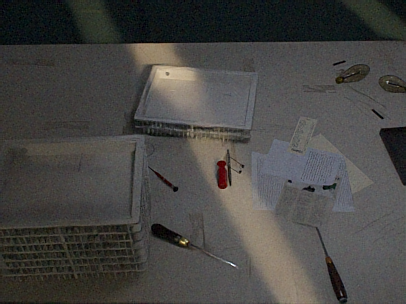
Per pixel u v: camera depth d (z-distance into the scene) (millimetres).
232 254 1393
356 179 1557
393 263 1359
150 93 1767
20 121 1779
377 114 1743
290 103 1799
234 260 1380
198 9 3585
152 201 1524
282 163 1607
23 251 1254
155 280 1346
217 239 1427
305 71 1918
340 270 1350
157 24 3473
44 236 1226
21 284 1350
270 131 1708
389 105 1777
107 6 3648
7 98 1864
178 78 1850
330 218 1463
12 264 1291
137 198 1233
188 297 1311
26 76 1948
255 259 1380
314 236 1424
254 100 1711
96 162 1368
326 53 1989
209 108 1719
